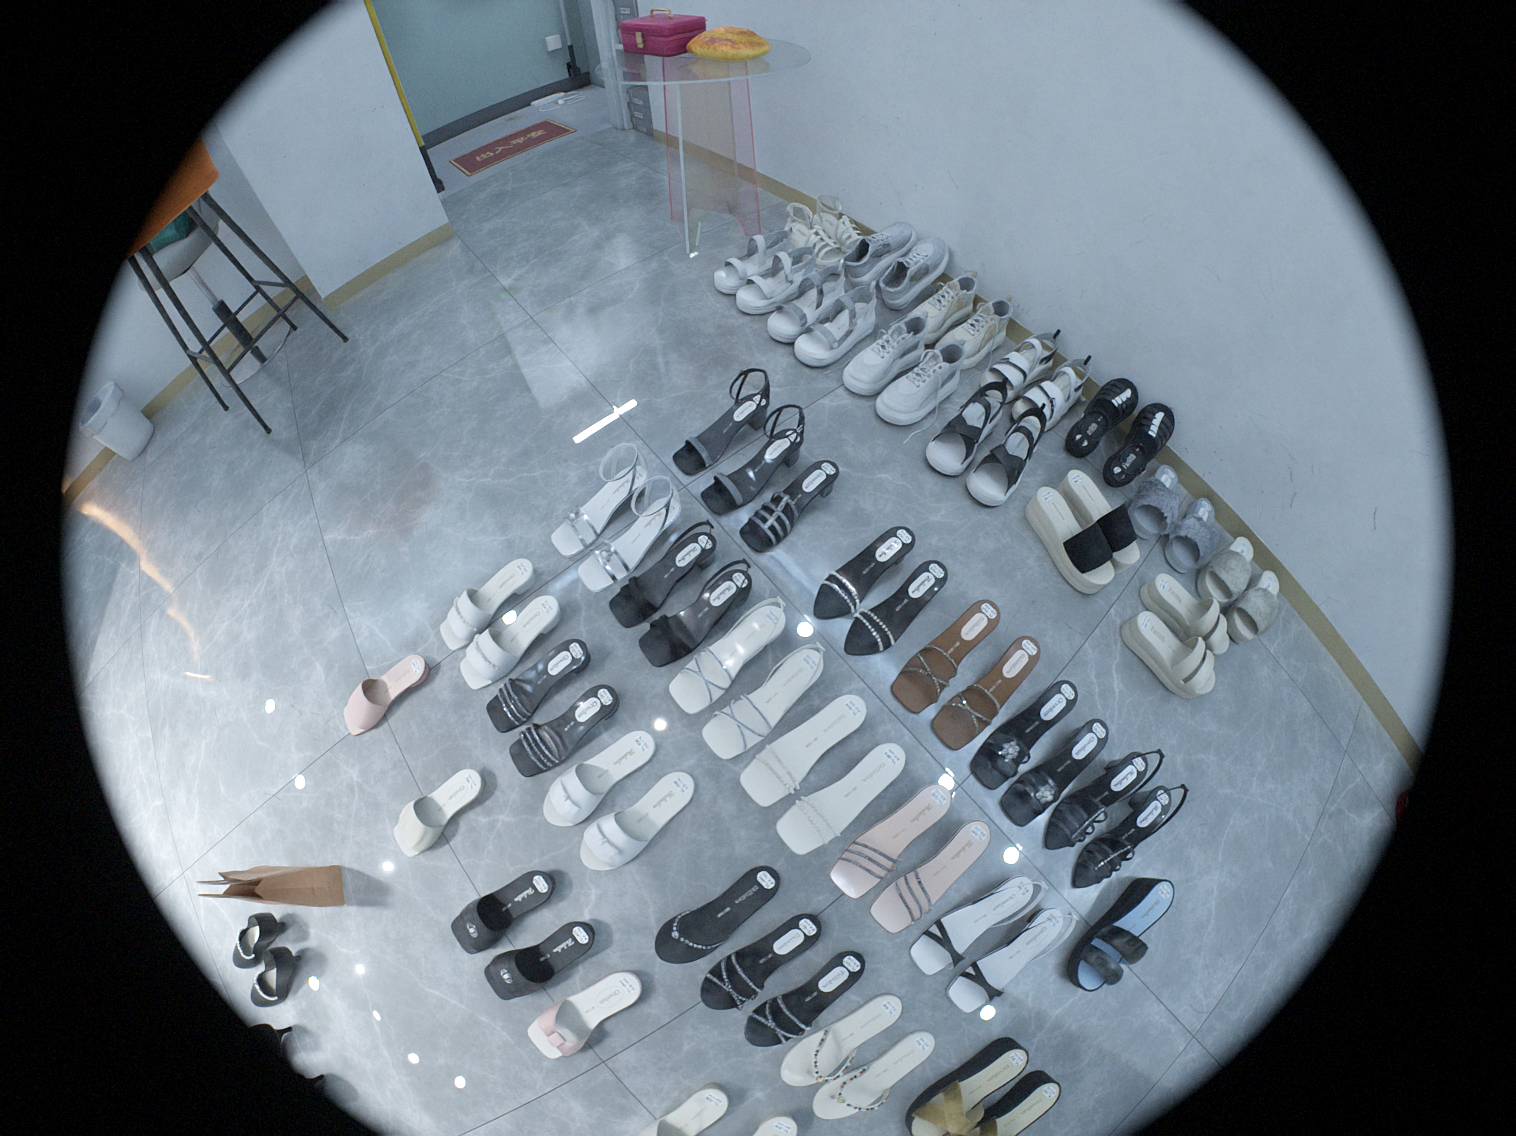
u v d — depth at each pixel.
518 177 1.923
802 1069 0.641
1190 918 0.706
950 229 1.285
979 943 0.738
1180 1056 0.572
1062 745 0.890
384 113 1.182
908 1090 0.617
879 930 0.760
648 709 0.941
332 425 1.282
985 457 1.097
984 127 0.987
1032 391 1.176
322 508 1.151
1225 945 0.666
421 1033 0.639
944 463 1.115
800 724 0.927
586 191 1.798
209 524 1.143
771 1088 0.630
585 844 0.823
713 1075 0.642
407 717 0.923
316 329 1.515
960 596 1.030
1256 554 1.034
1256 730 0.864
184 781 0.810
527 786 0.874
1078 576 1.000
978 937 0.743
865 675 0.965
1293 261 0.625
